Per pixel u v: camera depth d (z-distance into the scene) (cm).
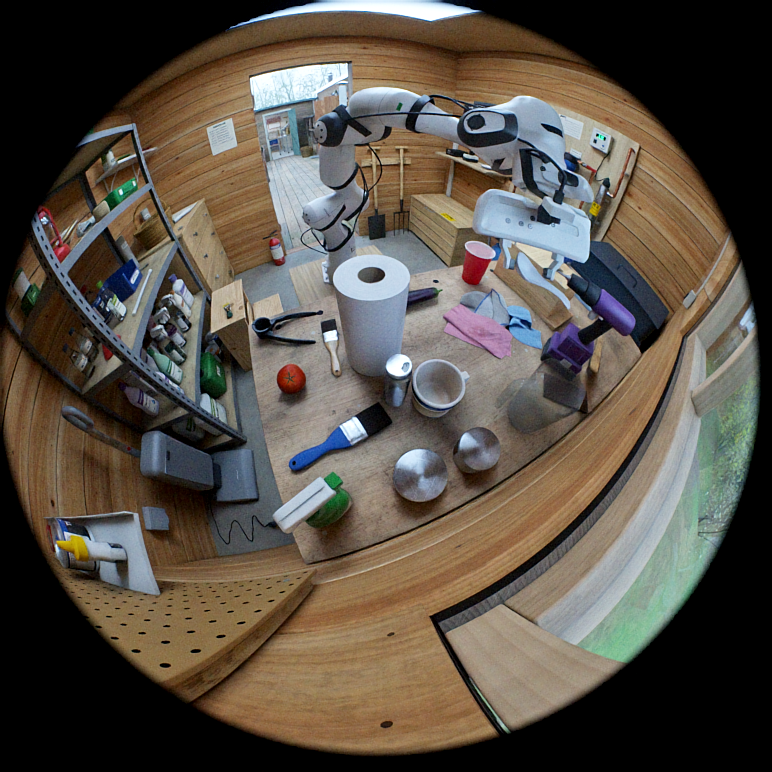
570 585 7.2
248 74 49.1
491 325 59.3
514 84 57.2
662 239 47.7
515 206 25.6
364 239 235.3
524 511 19.7
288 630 10.0
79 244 20.7
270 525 106.2
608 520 10.5
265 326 60.4
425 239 223.8
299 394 52.8
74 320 40.8
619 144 34.1
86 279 46.2
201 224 126.5
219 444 122.3
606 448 18.8
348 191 63.8
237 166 123.2
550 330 62.8
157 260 80.2
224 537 103.2
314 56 52.9
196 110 56.9
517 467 44.4
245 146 110.7
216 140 92.3
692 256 31.0
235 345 132.9
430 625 8.1
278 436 48.1
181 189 111.4
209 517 108.0
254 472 122.4
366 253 109.5
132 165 54.6
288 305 187.0
